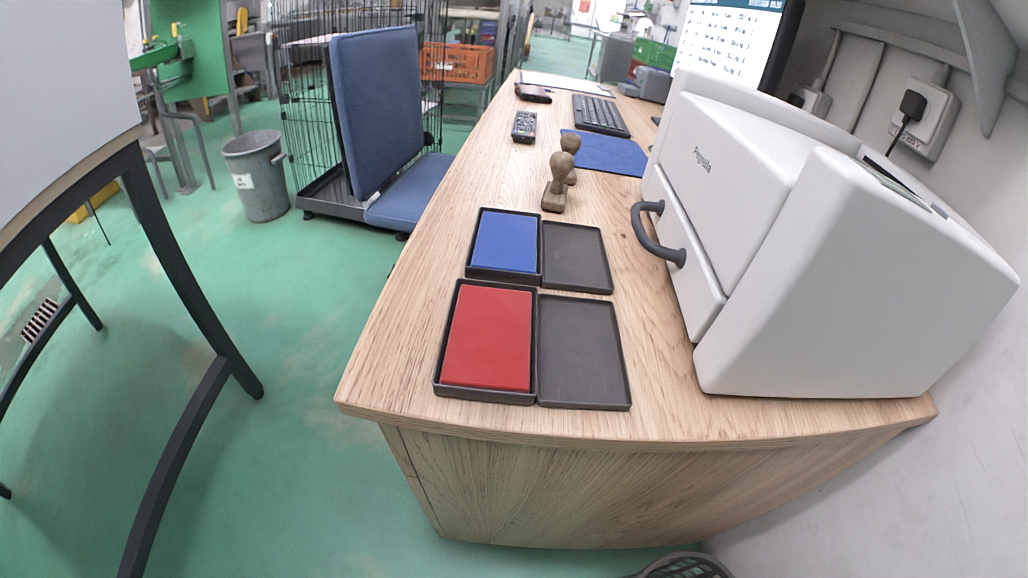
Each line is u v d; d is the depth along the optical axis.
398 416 0.226
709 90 0.381
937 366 0.231
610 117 0.801
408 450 0.296
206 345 0.938
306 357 1.011
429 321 0.288
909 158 0.354
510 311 0.291
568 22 12.885
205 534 0.532
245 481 0.678
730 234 0.253
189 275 0.566
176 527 0.505
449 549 0.694
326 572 0.581
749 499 0.427
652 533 0.571
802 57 0.595
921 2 0.224
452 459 0.301
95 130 0.256
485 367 0.247
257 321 1.066
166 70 1.109
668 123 0.421
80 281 0.917
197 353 0.905
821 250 0.162
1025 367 0.147
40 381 0.510
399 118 0.938
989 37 0.123
